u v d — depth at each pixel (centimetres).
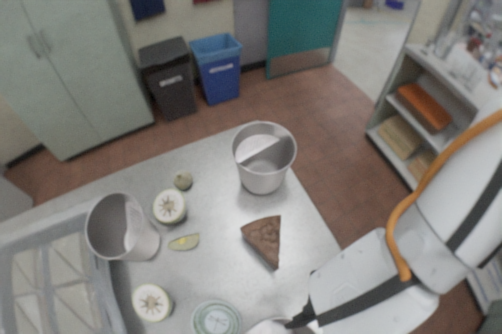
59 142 137.8
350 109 197.7
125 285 37.3
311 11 174.1
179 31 164.1
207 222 46.6
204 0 146.2
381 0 521.4
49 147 134.8
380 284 12.3
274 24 171.3
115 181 52.1
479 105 72.0
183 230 45.4
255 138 49.5
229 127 183.1
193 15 157.9
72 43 94.5
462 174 9.5
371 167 159.7
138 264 40.4
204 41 173.0
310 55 219.3
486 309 71.9
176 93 166.3
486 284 78.4
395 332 10.3
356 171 157.8
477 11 669.3
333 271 17.7
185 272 40.1
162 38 161.9
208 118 189.5
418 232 10.2
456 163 10.4
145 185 51.7
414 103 121.5
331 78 226.6
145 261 40.9
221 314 34.7
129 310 34.2
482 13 643.3
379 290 12.2
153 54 140.8
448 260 9.0
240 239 44.5
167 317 34.3
